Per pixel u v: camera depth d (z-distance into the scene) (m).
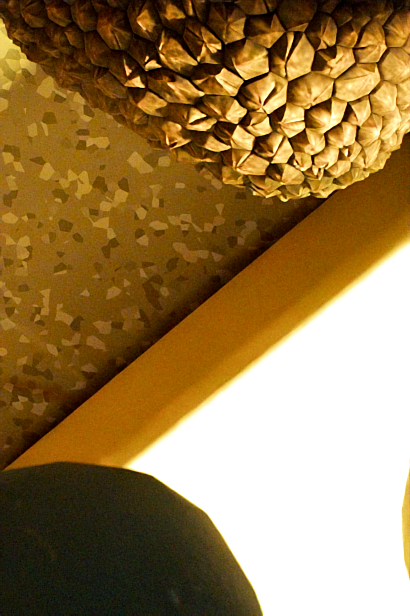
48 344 0.360
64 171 0.338
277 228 0.342
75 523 0.057
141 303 0.353
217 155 0.271
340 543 0.333
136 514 0.058
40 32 0.274
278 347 0.310
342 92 0.260
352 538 0.332
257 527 0.332
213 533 0.061
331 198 0.326
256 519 0.331
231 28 0.253
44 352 0.361
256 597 0.061
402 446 0.320
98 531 0.056
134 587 0.056
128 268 0.349
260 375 0.313
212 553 0.059
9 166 0.338
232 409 0.317
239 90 0.259
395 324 0.306
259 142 0.265
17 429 0.372
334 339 0.308
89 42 0.264
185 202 0.340
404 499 0.326
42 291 0.353
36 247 0.347
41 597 0.055
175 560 0.057
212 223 0.343
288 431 0.319
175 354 0.335
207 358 0.322
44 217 0.344
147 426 0.325
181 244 0.346
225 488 0.327
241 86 0.258
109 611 0.055
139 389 0.337
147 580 0.056
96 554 0.056
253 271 0.332
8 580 0.055
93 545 0.056
